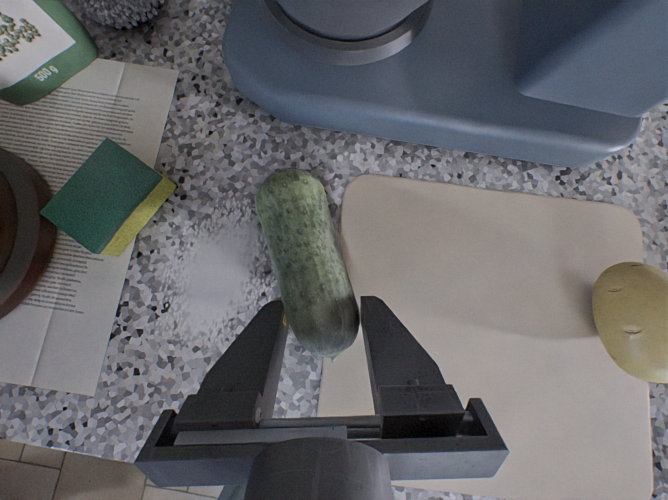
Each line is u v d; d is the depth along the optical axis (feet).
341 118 0.657
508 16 0.655
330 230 0.585
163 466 0.328
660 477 0.644
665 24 0.450
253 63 0.625
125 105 0.751
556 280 0.701
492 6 0.658
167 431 0.362
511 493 0.629
